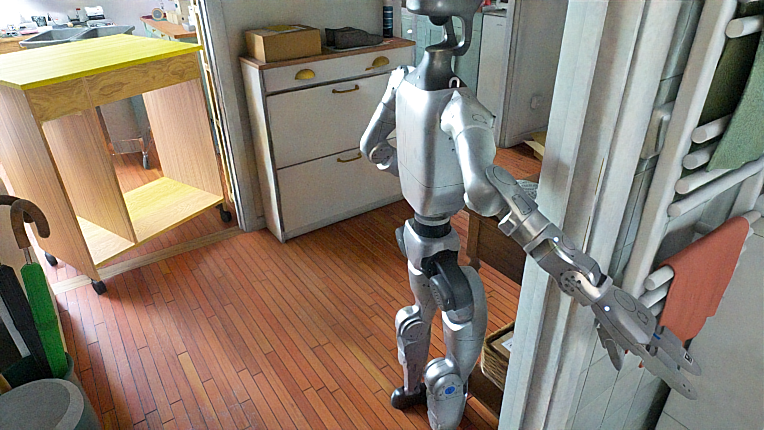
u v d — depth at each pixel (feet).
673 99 2.405
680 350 2.284
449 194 3.384
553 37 11.154
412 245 3.820
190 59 7.331
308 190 8.043
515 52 10.627
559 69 2.363
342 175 8.319
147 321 6.638
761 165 2.778
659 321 2.826
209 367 5.904
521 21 10.299
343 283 7.285
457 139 2.745
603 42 2.138
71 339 6.364
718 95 2.326
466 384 4.257
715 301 3.312
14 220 3.650
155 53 6.844
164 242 8.366
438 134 3.088
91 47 7.321
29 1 13.692
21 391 3.473
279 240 8.333
